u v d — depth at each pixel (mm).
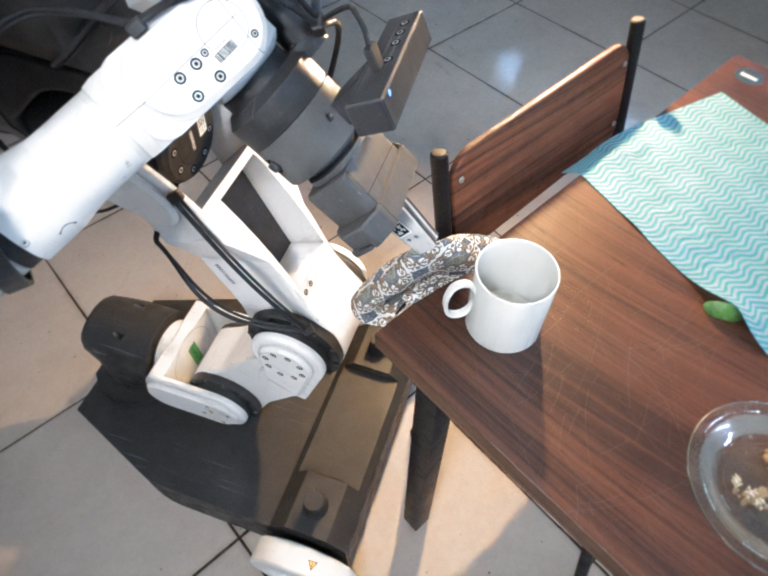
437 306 664
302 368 795
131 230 1729
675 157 810
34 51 496
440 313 658
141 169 598
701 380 609
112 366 1139
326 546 1051
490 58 2252
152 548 1211
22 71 556
